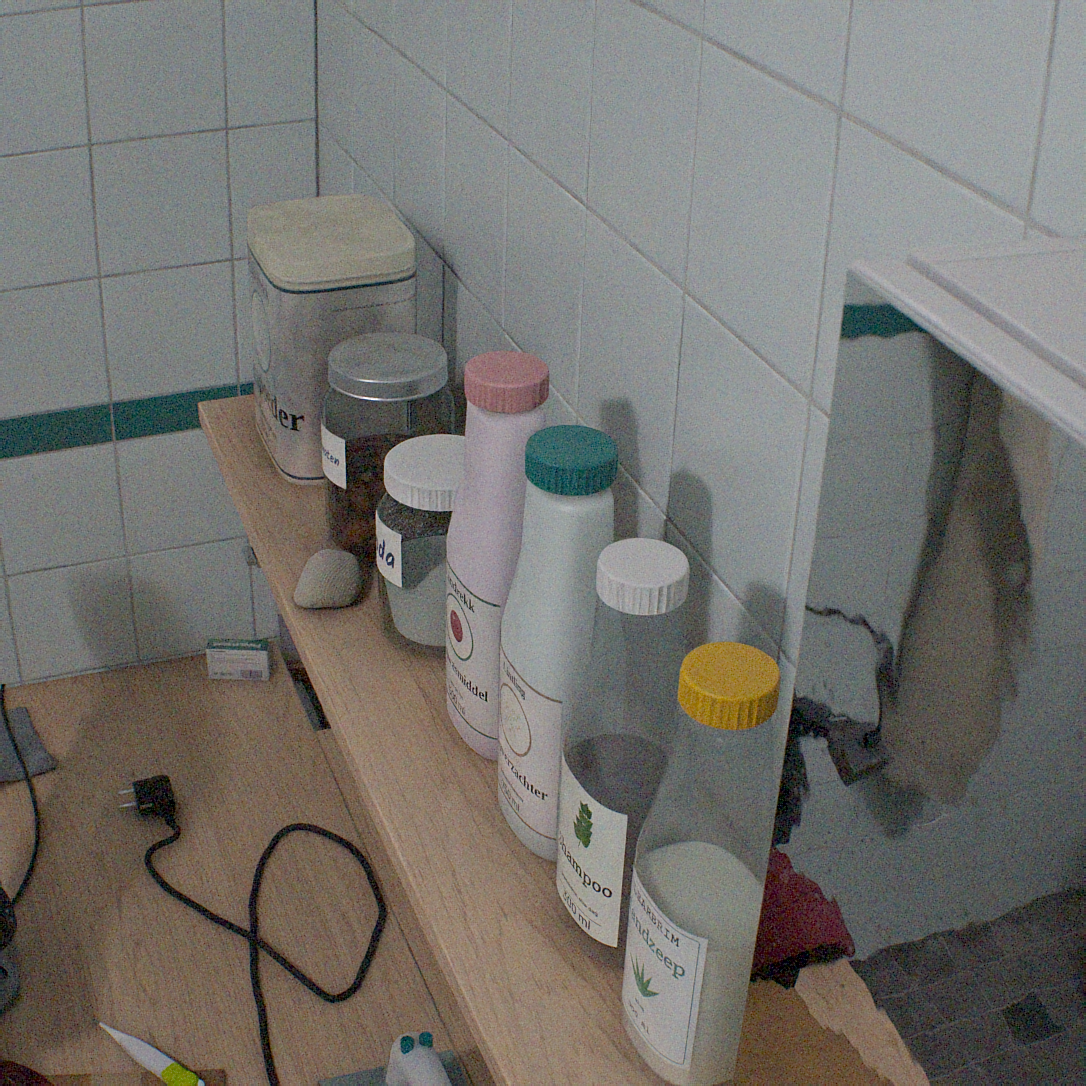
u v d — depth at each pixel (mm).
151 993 1519
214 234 1758
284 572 1218
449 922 911
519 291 1212
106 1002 1504
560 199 1105
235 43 1660
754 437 893
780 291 838
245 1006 1514
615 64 982
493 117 1205
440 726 1066
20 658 1924
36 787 1773
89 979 1529
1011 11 613
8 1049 1441
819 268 796
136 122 1662
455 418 1419
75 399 1790
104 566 1907
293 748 1859
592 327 1089
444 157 1335
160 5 1608
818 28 754
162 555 1930
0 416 1765
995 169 645
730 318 897
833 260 782
